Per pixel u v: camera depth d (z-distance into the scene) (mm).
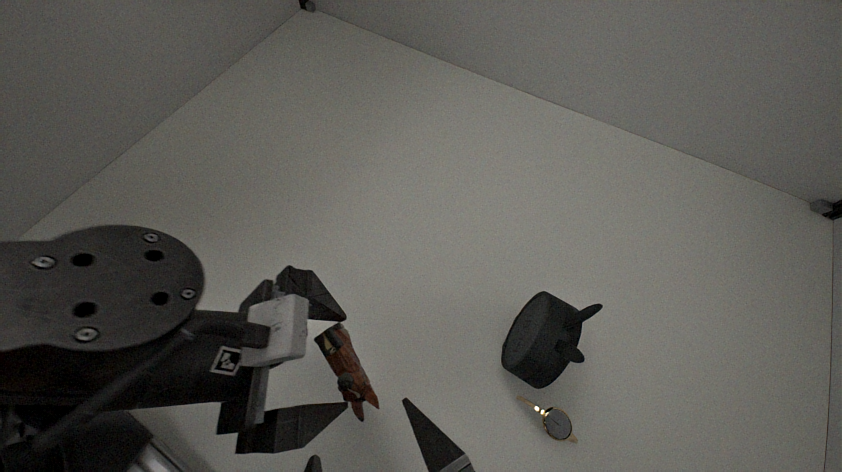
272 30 748
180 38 585
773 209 534
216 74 679
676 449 389
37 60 440
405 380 423
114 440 367
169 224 528
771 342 442
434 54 704
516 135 608
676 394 415
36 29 424
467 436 396
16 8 399
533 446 391
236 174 572
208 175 571
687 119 538
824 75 406
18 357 101
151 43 549
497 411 407
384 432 398
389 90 664
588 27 507
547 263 494
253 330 158
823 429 396
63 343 104
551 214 532
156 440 390
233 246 510
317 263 496
